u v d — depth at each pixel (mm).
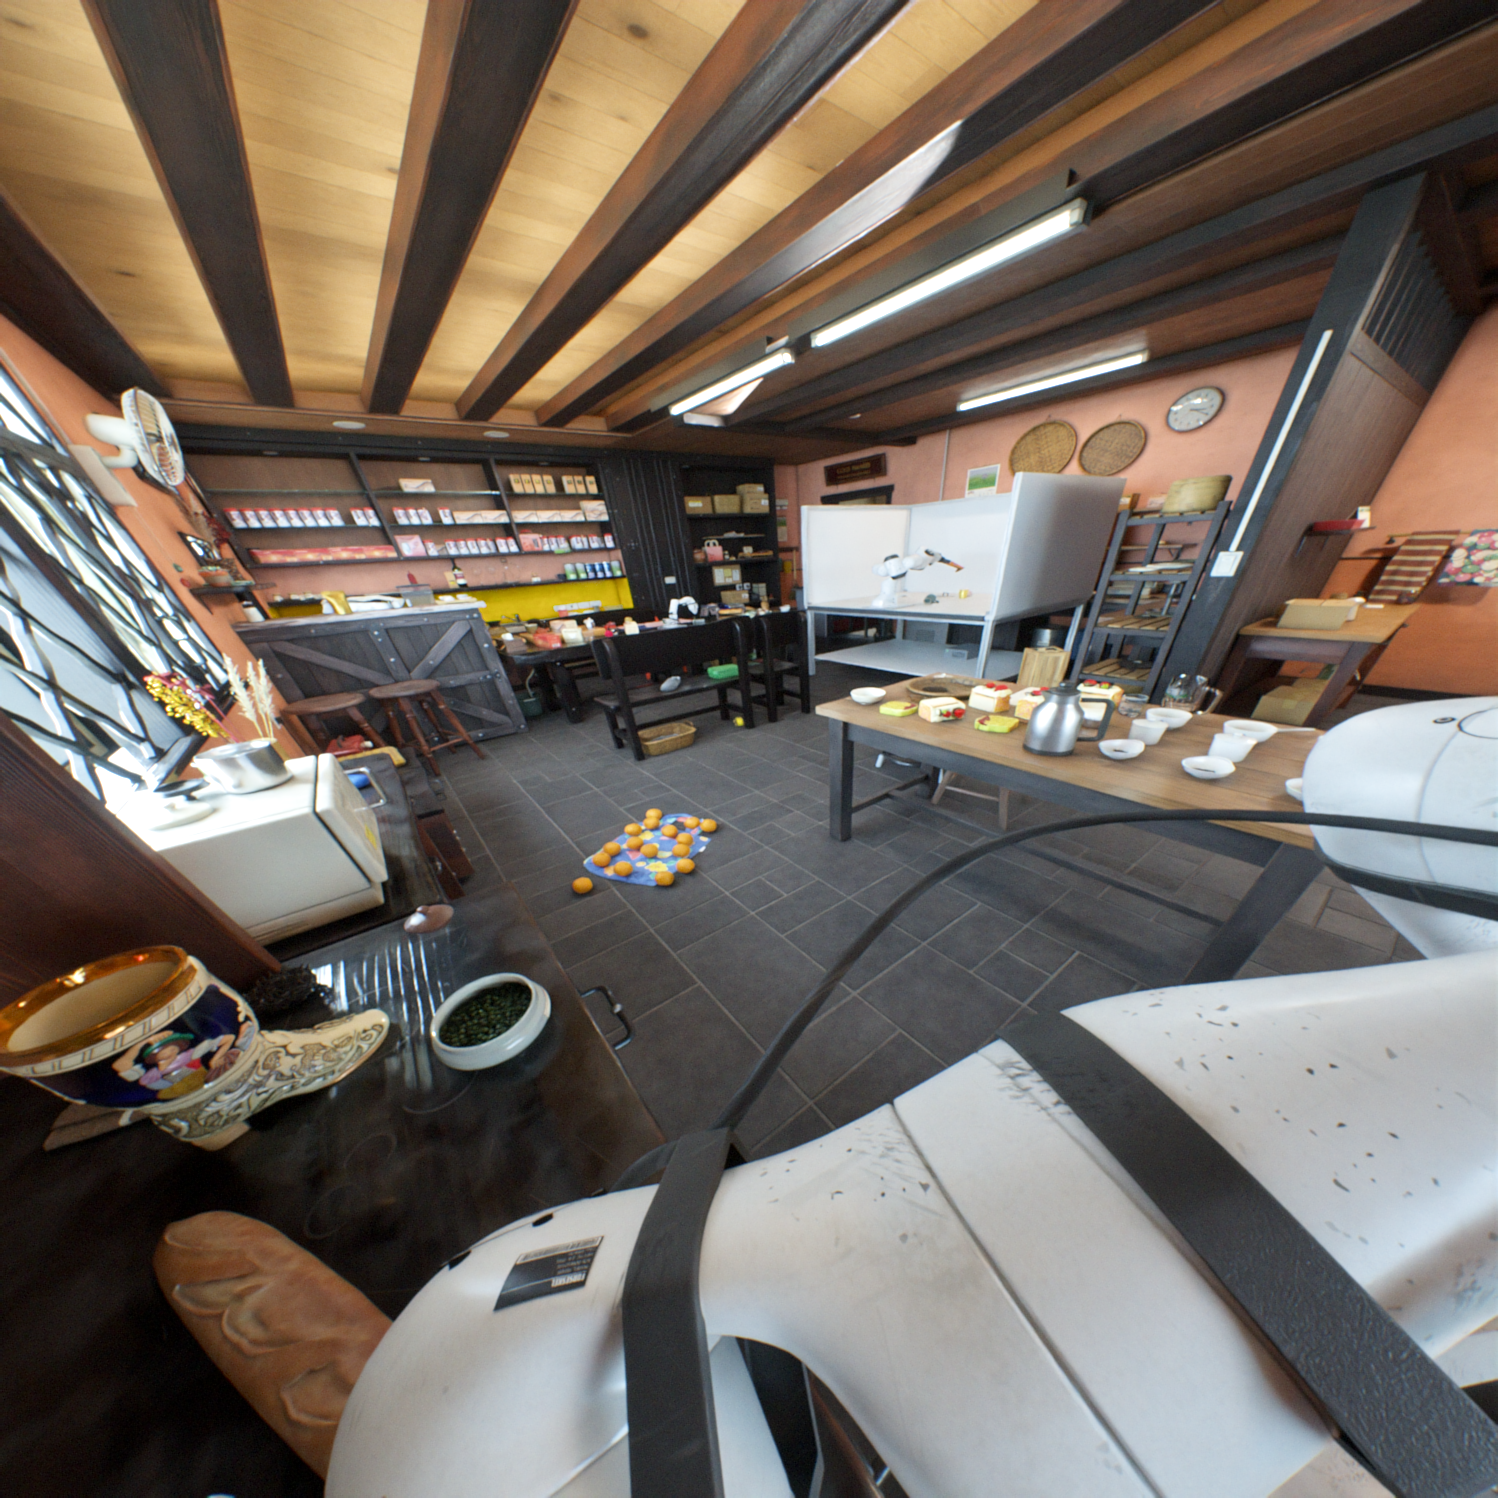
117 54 965
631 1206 108
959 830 2072
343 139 1476
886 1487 640
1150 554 2600
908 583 4916
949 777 2137
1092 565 3554
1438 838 135
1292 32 1133
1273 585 2451
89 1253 350
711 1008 1331
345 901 758
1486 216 1643
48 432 1545
